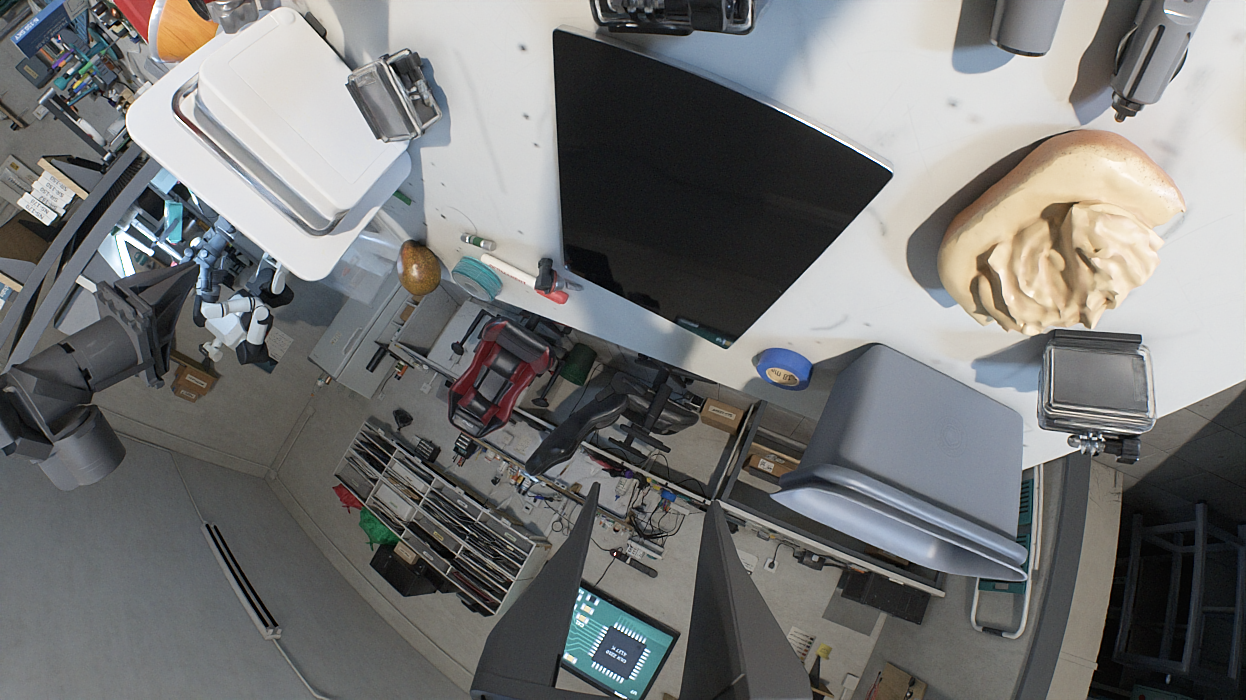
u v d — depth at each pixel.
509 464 3.345
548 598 0.111
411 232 0.627
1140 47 0.060
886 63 0.137
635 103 0.221
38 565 0.956
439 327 4.156
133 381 2.452
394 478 3.121
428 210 0.519
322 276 0.347
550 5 0.190
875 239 0.225
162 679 1.066
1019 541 1.221
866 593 1.861
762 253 0.282
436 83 0.288
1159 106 0.074
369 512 3.032
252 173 0.283
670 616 2.559
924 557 0.310
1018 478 0.237
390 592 3.038
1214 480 0.750
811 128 0.180
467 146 0.350
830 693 1.899
